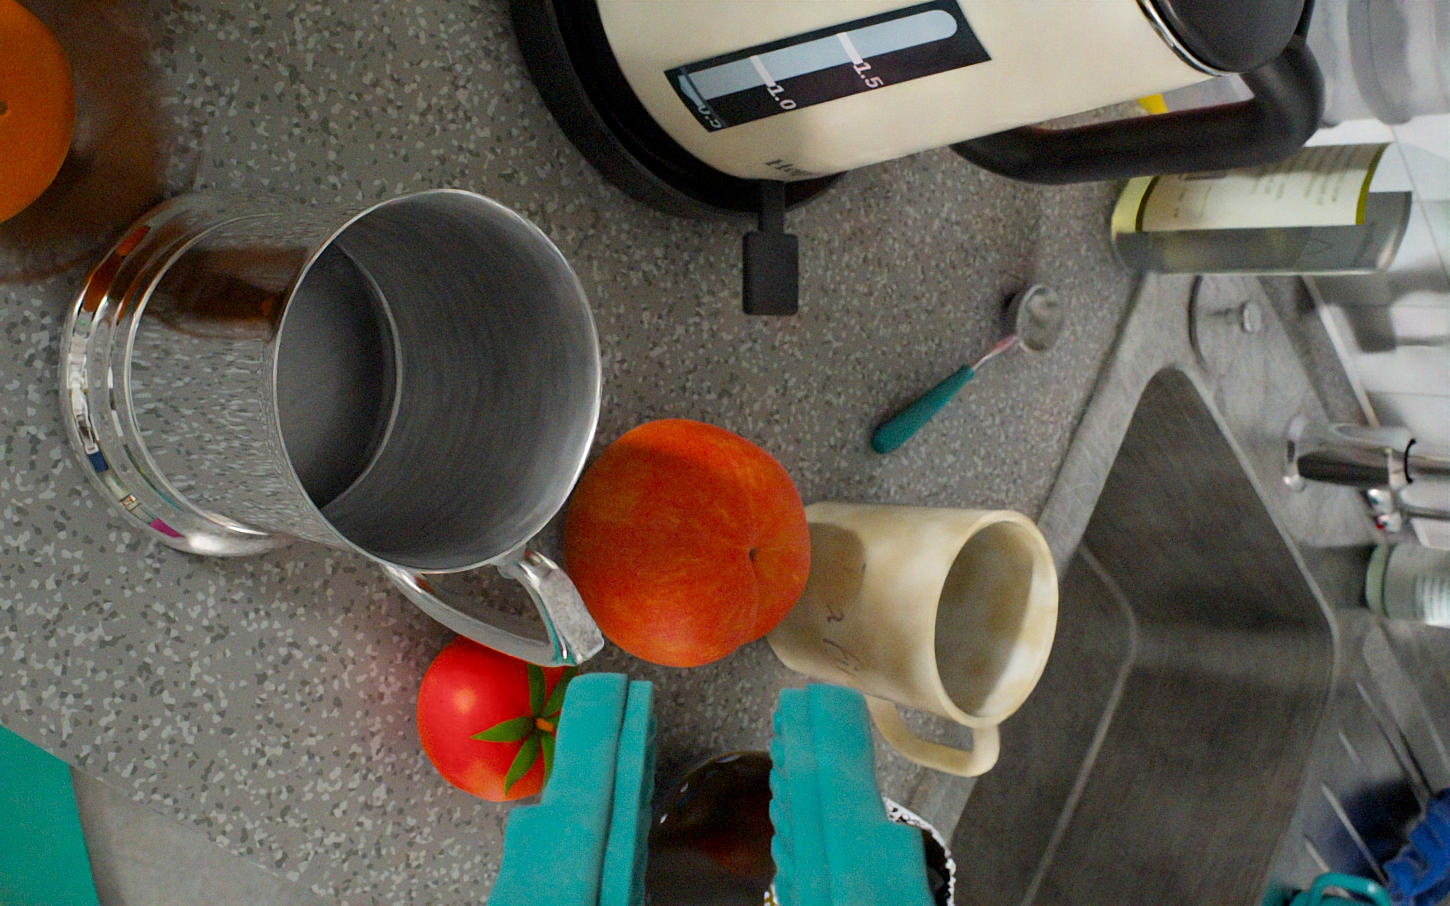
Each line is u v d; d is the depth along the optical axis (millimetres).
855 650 507
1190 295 766
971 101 391
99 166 360
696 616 432
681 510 429
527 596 473
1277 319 845
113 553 373
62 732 365
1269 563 921
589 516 442
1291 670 990
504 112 451
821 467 568
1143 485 906
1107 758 1044
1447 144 715
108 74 359
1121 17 337
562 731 165
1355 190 604
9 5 297
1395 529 871
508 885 132
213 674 396
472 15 439
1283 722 976
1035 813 1007
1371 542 991
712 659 451
